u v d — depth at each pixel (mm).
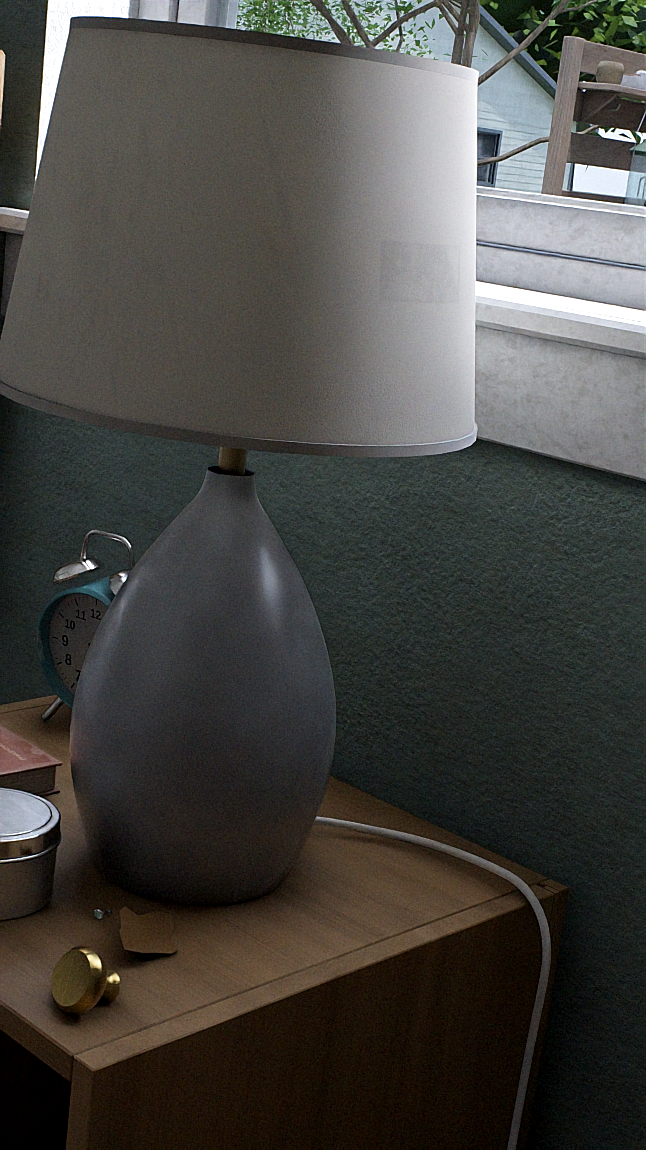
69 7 1416
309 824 993
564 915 1065
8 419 1497
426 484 1154
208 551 944
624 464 1021
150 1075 819
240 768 933
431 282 861
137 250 824
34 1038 821
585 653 1072
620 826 1065
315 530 1235
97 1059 798
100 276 835
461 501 1133
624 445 1019
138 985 873
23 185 1448
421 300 857
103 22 838
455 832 1165
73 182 849
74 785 989
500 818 1135
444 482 1142
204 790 932
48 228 865
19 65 1436
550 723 1097
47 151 882
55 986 840
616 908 1074
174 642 931
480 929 999
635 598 1041
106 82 834
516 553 1104
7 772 1079
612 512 1047
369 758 1218
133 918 923
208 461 1312
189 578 939
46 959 888
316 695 963
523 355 1067
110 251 832
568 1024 1111
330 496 1221
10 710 1257
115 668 946
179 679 927
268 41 802
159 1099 829
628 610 1045
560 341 1031
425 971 968
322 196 816
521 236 1201
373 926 973
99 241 835
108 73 833
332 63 809
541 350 1057
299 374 826
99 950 905
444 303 873
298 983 895
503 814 1133
